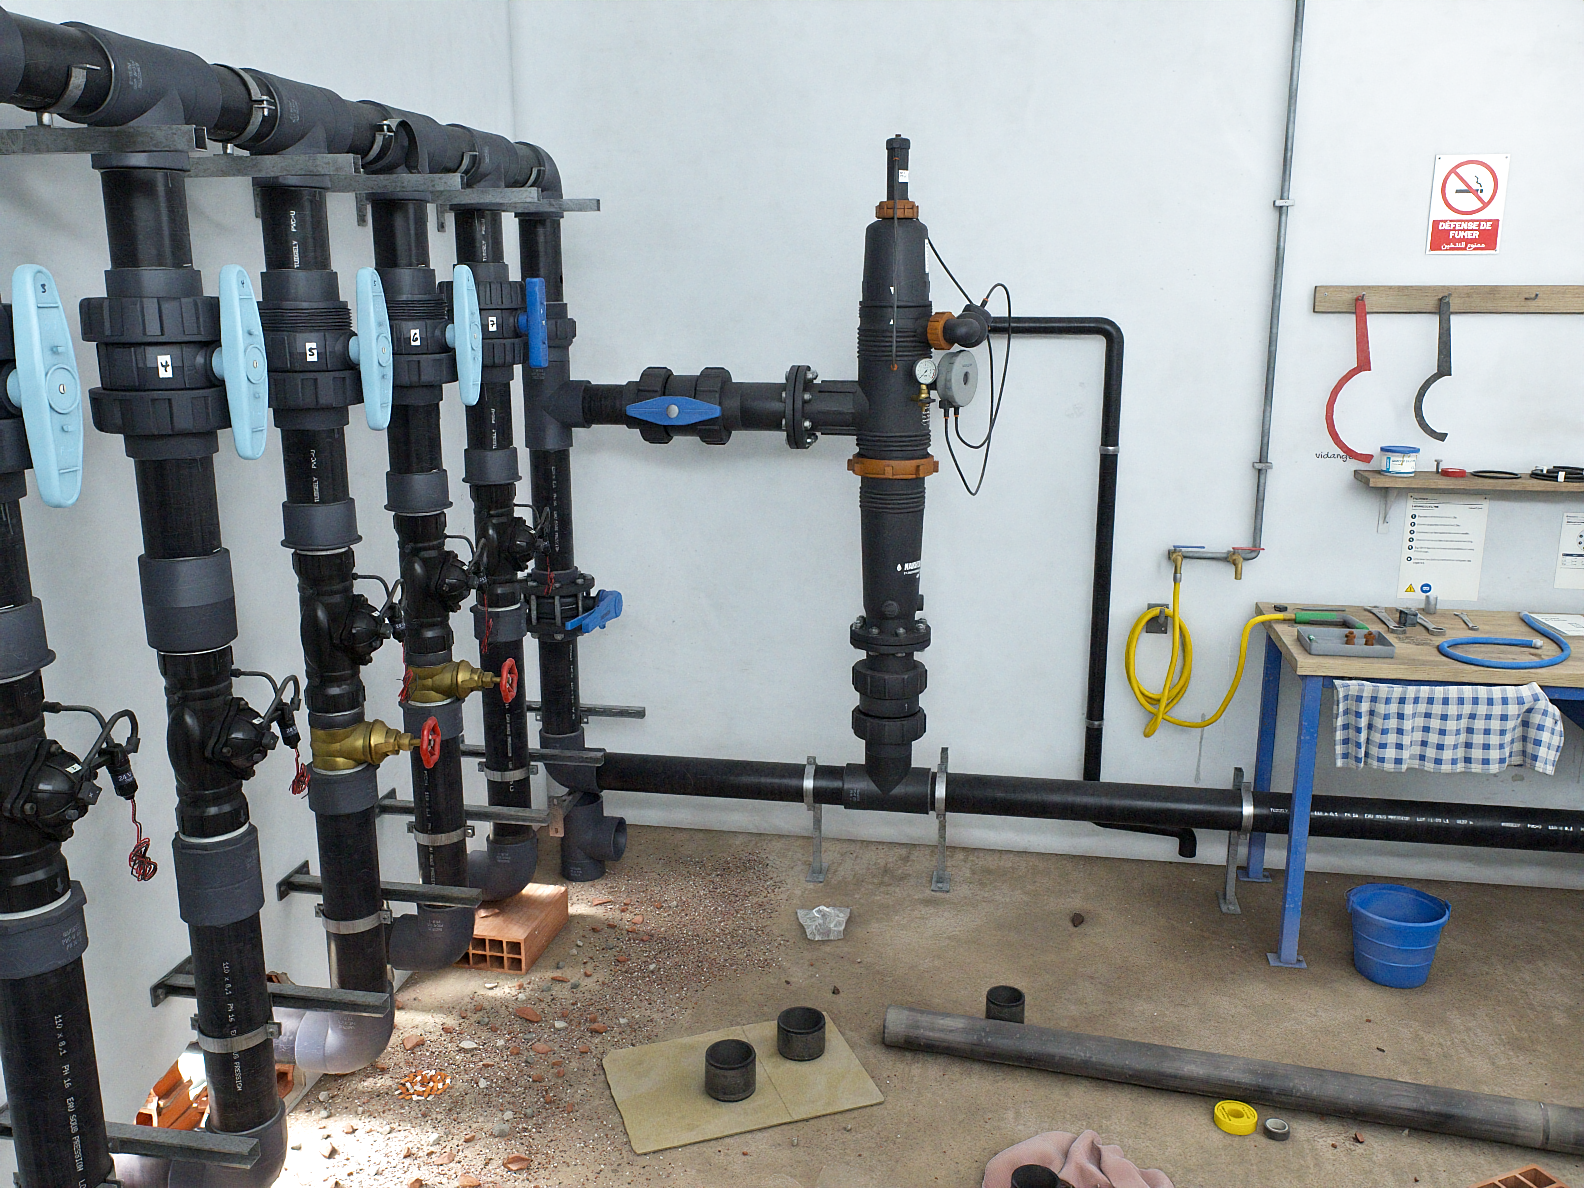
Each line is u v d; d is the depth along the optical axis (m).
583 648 4.163
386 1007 2.319
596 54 3.743
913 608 3.522
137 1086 2.301
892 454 3.385
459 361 2.730
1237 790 3.527
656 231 3.827
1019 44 3.547
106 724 1.731
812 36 3.633
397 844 3.255
